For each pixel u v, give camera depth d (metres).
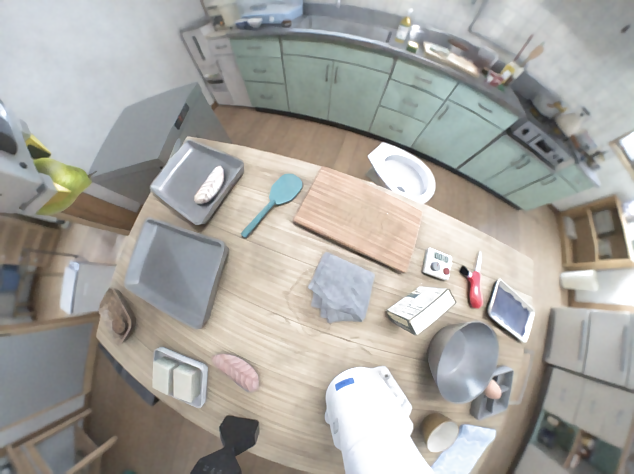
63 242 1.256
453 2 0.449
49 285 1.098
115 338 0.266
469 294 0.301
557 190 0.753
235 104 1.593
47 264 1.153
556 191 0.766
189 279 0.324
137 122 0.572
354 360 0.283
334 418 0.205
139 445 0.715
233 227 0.356
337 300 0.297
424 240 0.341
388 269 0.328
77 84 0.437
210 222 0.360
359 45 0.711
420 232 0.346
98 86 0.555
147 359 0.276
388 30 0.748
